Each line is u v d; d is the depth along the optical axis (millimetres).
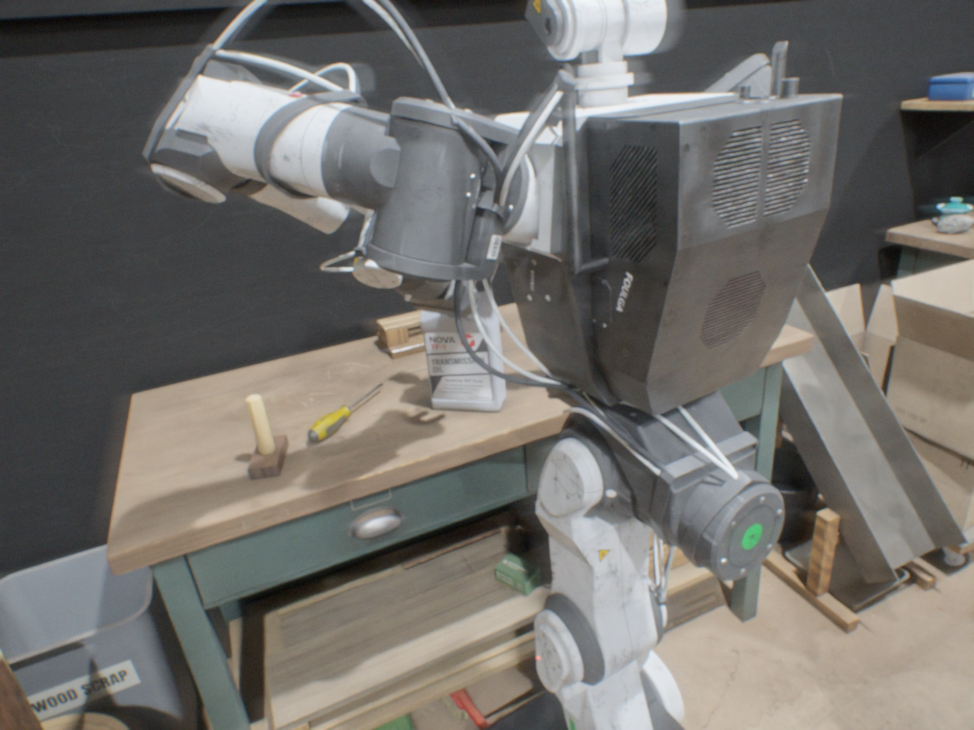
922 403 1793
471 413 1231
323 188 600
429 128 543
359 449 1147
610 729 1045
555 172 583
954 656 1619
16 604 1459
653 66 1723
